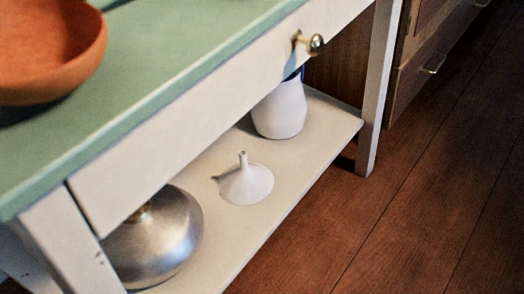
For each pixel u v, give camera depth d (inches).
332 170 52.04
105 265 19.21
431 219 48.97
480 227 48.92
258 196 38.25
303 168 41.07
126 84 16.60
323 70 50.24
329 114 45.96
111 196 17.73
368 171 51.11
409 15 40.94
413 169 53.35
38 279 32.16
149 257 31.07
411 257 45.72
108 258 30.70
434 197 50.96
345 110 46.57
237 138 42.64
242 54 21.31
